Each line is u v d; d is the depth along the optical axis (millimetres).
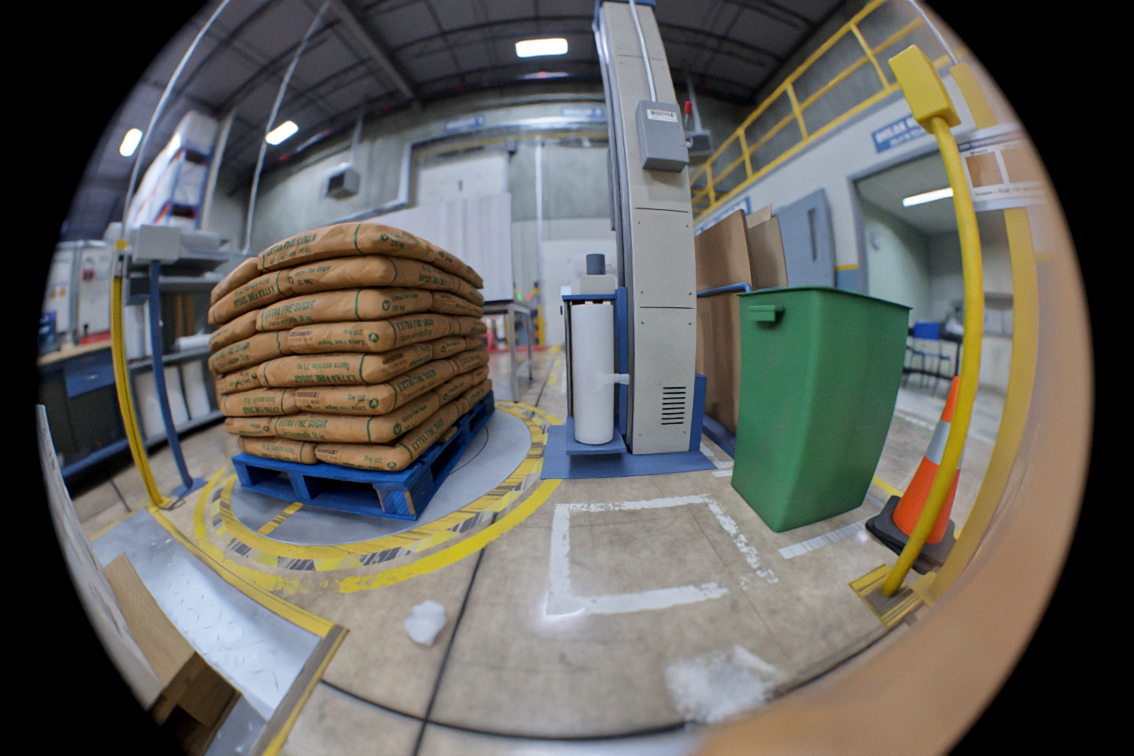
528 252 7608
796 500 609
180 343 1088
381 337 681
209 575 326
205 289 1400
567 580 591
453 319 1270
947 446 244
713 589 514
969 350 193
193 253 1066
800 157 2066
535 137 6713
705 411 1593
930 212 1641
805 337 532
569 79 6125
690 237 1016
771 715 54
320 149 6443
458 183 7025
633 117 894
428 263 1020
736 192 3658
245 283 625
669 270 1049
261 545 524
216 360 633
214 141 2504
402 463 783
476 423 1643
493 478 1065
